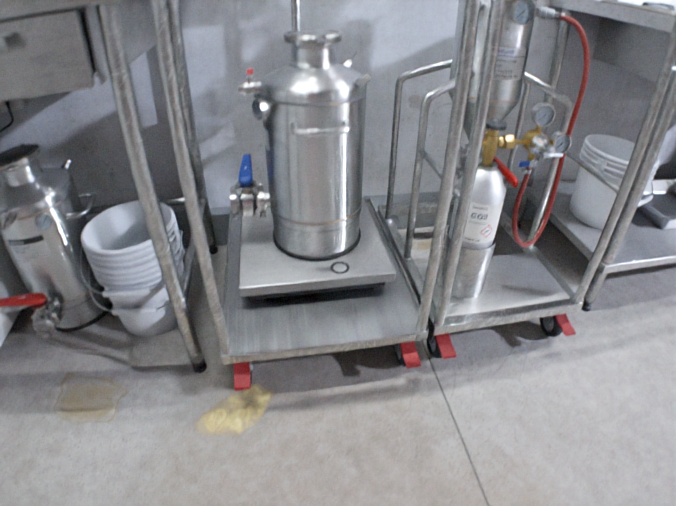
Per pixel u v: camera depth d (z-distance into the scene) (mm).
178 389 1022
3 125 1114
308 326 1003
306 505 799
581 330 1207
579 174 1330
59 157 1219
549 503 787
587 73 891
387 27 1186
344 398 1021
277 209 1041
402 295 1098
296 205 994
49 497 757
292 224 1032
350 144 934
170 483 818
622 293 1347
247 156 1147
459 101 667
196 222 712
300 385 1050
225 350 913
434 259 864
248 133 1310
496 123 860
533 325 1228
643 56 1052
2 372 1013
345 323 1013
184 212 1432
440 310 981
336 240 1070
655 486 792
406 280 1131
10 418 901
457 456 891
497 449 901
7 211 876
